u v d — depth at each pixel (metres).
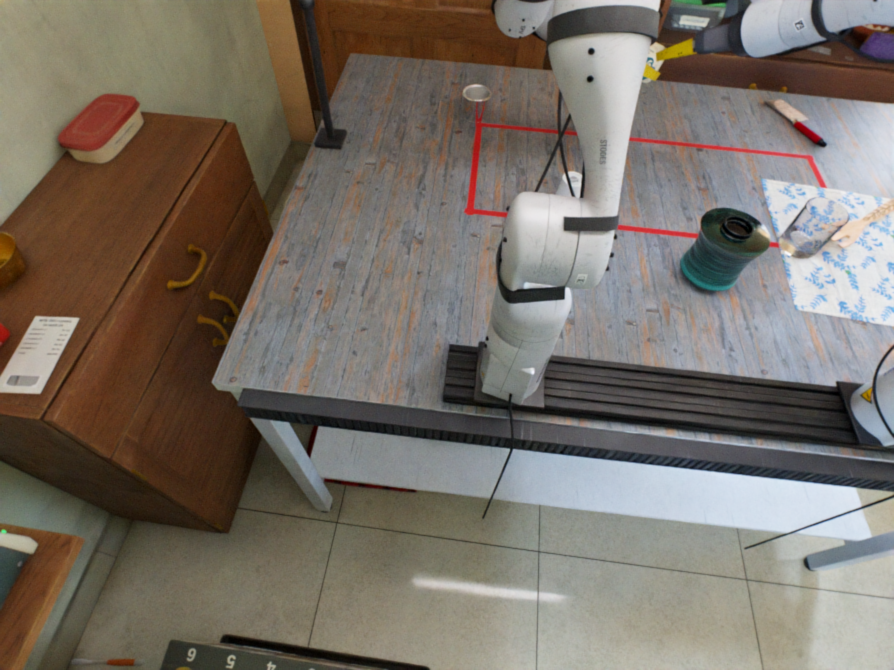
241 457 1.403
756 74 1.499
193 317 1.059
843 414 0.729
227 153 1.114
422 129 1.142
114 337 0.824
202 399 1.144
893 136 1.186
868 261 0.945
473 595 1.362
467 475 1.316
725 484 1.319
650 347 0.823
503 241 0.488
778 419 0.722
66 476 1.018
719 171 1.088
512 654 1.286
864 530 1.260
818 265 0.937
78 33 1.058
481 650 1.290
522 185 1.042
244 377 0.771
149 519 1.337
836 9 0.577
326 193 1.012
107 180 1.003
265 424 0.916
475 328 0.835
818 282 0.912
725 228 0.807
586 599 1.363
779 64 1.466
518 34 0.691
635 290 0.891
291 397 0.758
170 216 0.955
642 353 0.816
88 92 1.106
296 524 1.453
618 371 0.767
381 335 0.822
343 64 1.977
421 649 1.287
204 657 0.947
